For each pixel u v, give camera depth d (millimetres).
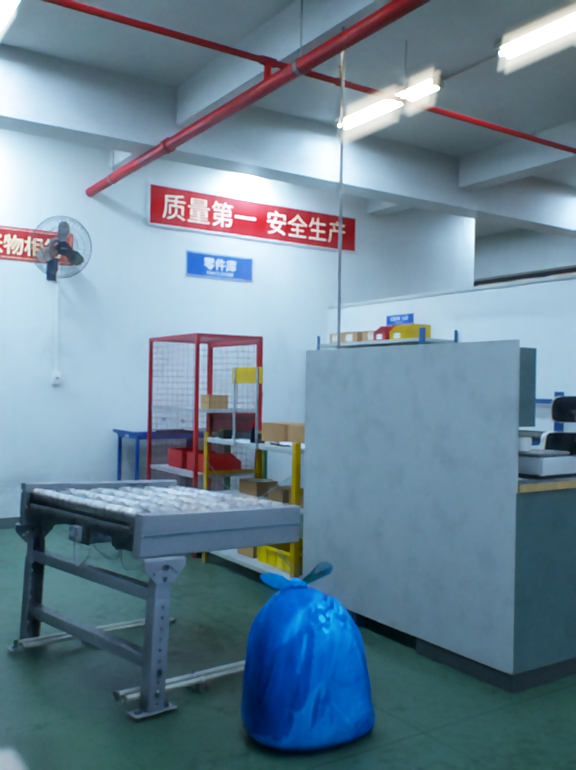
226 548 3304
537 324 6359
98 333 7302
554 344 6217
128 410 7474
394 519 3933
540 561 3391
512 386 3314
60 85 5611
